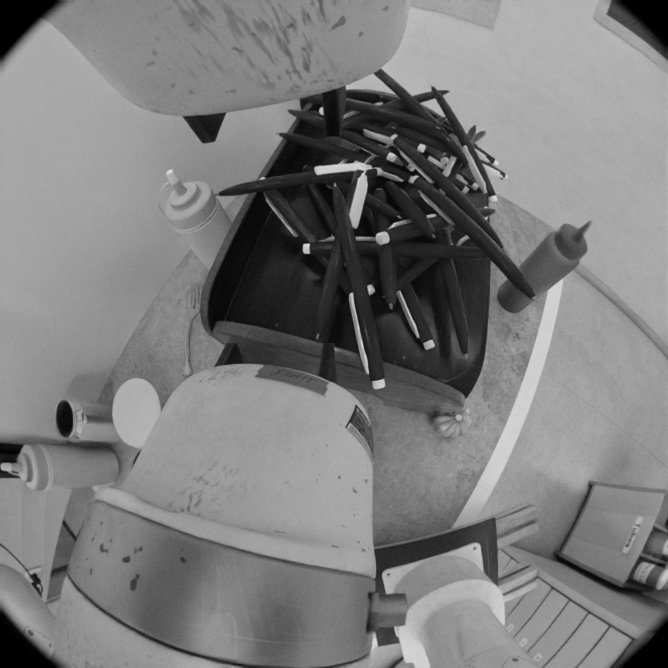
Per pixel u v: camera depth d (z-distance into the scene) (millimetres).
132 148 259
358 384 250
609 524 645
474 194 251
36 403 263
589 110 553
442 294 219
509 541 278
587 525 765
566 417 1045
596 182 781
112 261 328
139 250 367
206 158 385
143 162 288
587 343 1141
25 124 107
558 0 248
